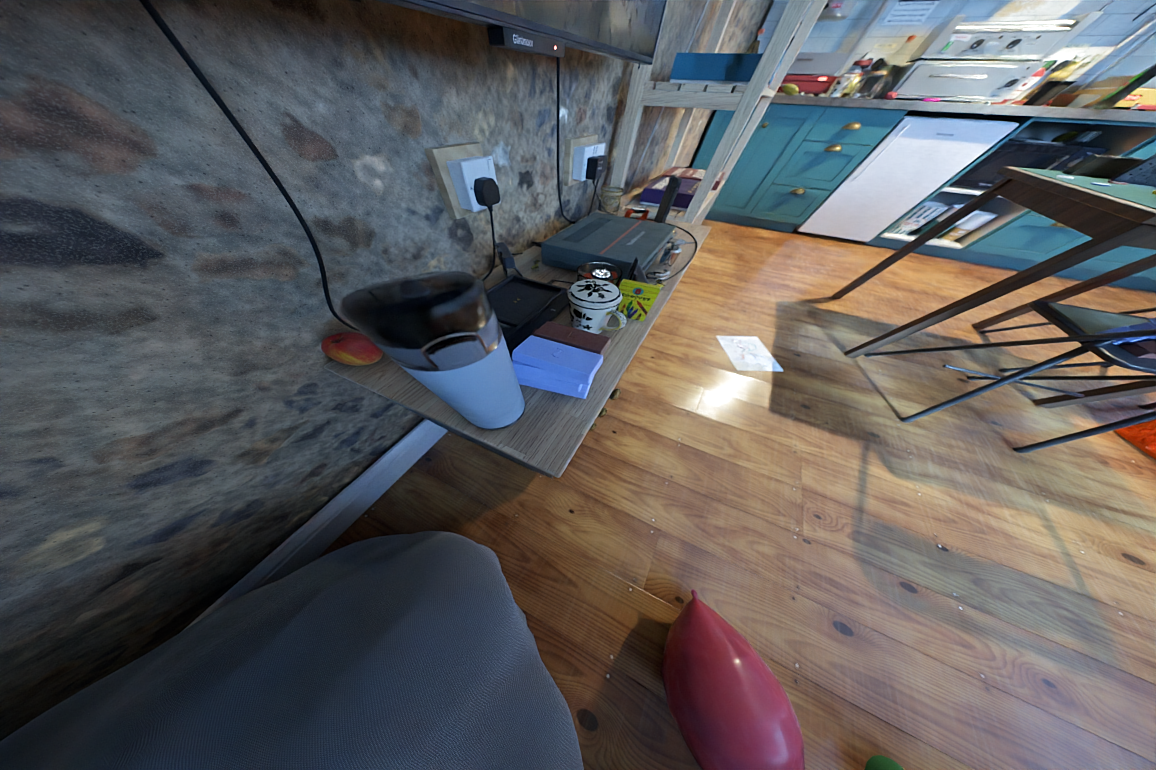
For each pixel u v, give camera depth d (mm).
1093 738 477
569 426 330
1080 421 968
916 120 1502
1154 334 561
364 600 330
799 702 494
